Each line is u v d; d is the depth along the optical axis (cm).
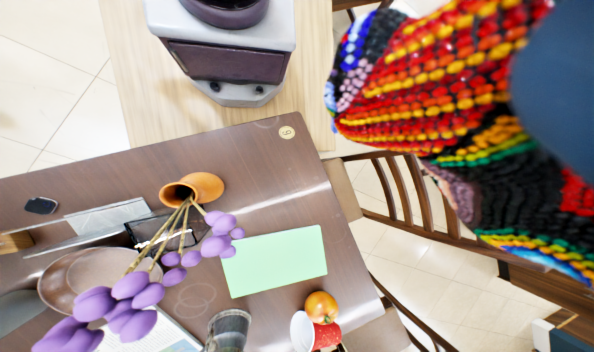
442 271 155.8
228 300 33.7
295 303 37.3
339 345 103.5
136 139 35.3
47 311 27.0
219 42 22.3
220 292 33.1
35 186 24.5
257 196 32.1
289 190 33.3
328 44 41.5
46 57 76.4
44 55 76.1
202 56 24.9
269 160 31.6
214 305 33.2
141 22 32.9
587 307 124.3
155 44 33.8
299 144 32.5
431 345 167.2
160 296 6.9
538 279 143.4
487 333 186.4
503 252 35.4
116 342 29.4
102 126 84.4
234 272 32.1
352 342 81.5
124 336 5.9
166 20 19.9
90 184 26.0
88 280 27.2
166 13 19.8
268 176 32.0
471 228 5.2
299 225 34.9
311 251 35.2
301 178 33.6
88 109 82.2
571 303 131.3
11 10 71.9
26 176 24.1
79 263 26.6
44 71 76.9
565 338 183.2
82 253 25.9
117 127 85.8
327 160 68.2
